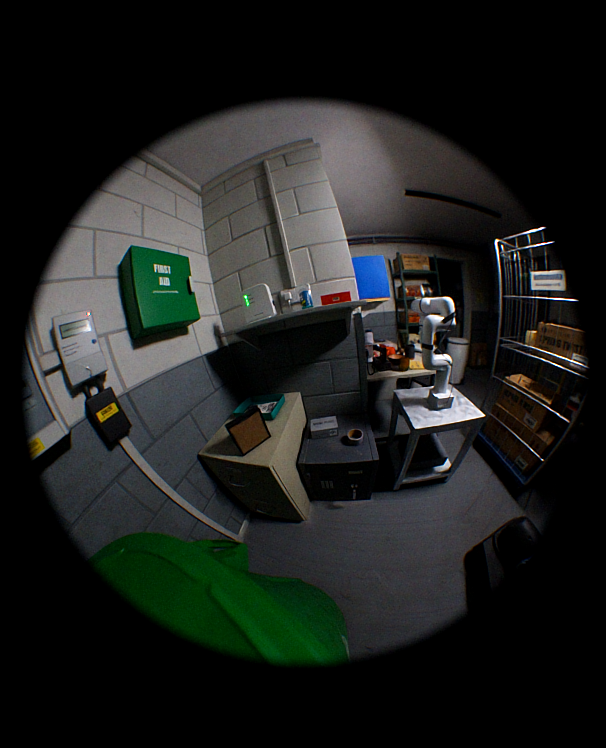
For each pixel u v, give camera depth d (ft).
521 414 1.246
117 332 0.916
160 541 0.416
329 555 1.756
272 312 2.261
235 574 0.368
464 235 3.121
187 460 1.754
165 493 1.195
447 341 5.458
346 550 1.784
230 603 0.206
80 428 0.459
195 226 1.734
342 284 2.265
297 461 2.550
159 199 0.763
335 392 3.168
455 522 1.394
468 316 5.541
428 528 1.594
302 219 1.810
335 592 1.071
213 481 2.124
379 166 1.267
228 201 1.652
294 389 3.298
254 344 2.751
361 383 2.968
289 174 1.311
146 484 1.021
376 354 4.278
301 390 3.279
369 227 4.526
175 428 1.687
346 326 2.509
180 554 0.386
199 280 2.186
